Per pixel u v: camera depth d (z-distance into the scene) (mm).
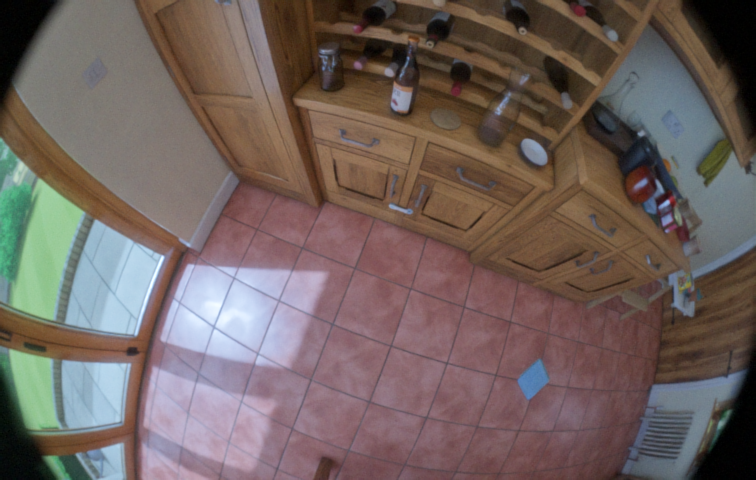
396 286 1277
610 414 937
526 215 804
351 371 1118
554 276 1073
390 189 1081
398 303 1247
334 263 1306
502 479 862
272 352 1127
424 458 949
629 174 450
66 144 290
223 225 1353
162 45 472
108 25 208
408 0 435
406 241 1365
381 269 1305
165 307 1149
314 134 899
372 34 569
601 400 997
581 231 690
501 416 1029
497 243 1025
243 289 1231
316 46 654
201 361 1067
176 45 490
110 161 532
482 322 1221
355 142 814
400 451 967
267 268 1279
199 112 851
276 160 1079
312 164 1108
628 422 865
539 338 1187
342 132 827
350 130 816
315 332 1178
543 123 744
